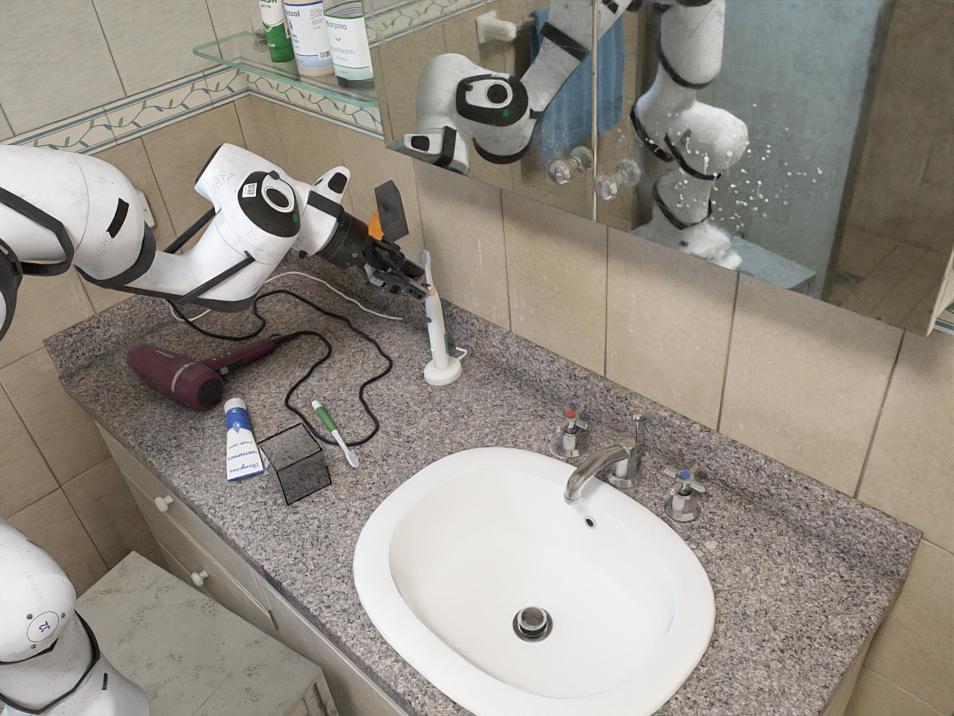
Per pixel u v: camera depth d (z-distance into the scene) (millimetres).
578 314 1275
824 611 1039
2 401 1512
